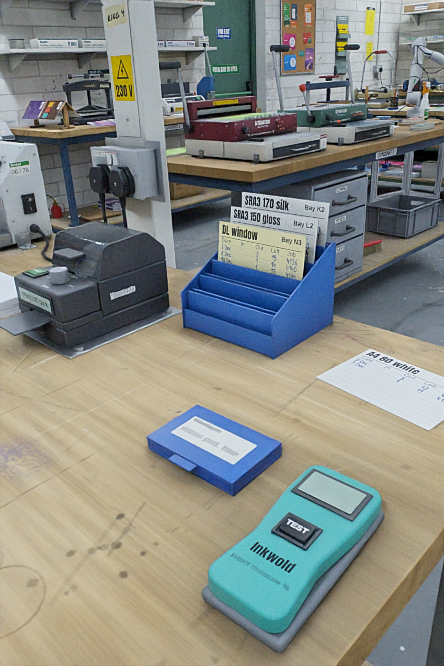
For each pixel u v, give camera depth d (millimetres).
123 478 508
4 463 536
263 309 714
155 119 1023
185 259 3889
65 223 4086
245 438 529
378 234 3451
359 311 2934
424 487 479
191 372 682
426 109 3316
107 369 699
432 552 432
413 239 3320
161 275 832
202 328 777
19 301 806
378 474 497
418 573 420
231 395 630
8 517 469
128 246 774
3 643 364
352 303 3037
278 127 2387
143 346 753
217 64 5514
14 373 700
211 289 791
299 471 506
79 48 3982
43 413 613
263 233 744
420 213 3379
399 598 401
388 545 424
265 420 582
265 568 370
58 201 4490
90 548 434
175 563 417
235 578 364
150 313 837
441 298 3044
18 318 767
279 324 692
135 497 484
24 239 1223
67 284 750
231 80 5703
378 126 2660
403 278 3352
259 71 5844
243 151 2206
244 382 654
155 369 693
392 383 636
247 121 2243
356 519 406
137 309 816
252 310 713
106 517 464
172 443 527
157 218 1088
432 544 426
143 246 793
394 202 3658
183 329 797
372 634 378
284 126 2413
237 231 774
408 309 2929
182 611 380
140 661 349
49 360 728
